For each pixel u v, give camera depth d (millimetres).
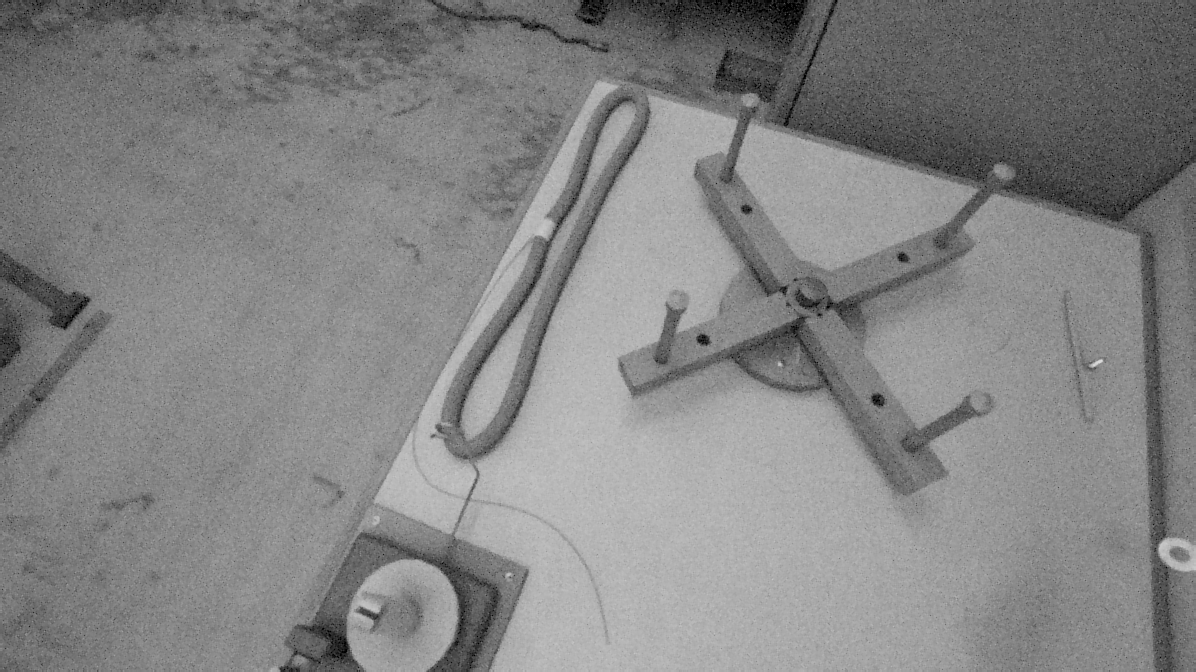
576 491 582
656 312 670
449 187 1874
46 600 1344
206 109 2002
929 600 544
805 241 716
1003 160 794
